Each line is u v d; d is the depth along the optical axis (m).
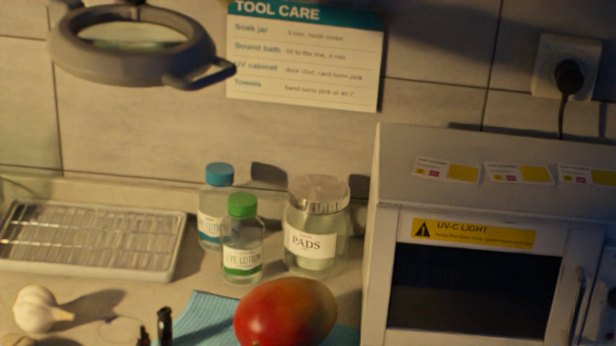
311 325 1.359
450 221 1.312
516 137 1.494
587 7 1.495
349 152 1.610
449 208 1.318
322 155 1.611
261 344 1.342
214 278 1.535
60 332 1.392
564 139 1.615
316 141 1.597
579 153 1.481
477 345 1.429
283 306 1.346
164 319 1.357
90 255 1.506
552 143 1.495
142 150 1.591
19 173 1.594
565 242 1.338
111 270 1.484
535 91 1.525
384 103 1.566
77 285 1.478
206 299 1.488
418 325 1.477
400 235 1.320
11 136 1.567
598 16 1.504
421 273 1.581
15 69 1.507
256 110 1.562
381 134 1.445
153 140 1.582
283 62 1.511
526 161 1.440
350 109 1.559
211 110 1.559
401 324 1.473
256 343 1.342
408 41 1.511
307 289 1.376
